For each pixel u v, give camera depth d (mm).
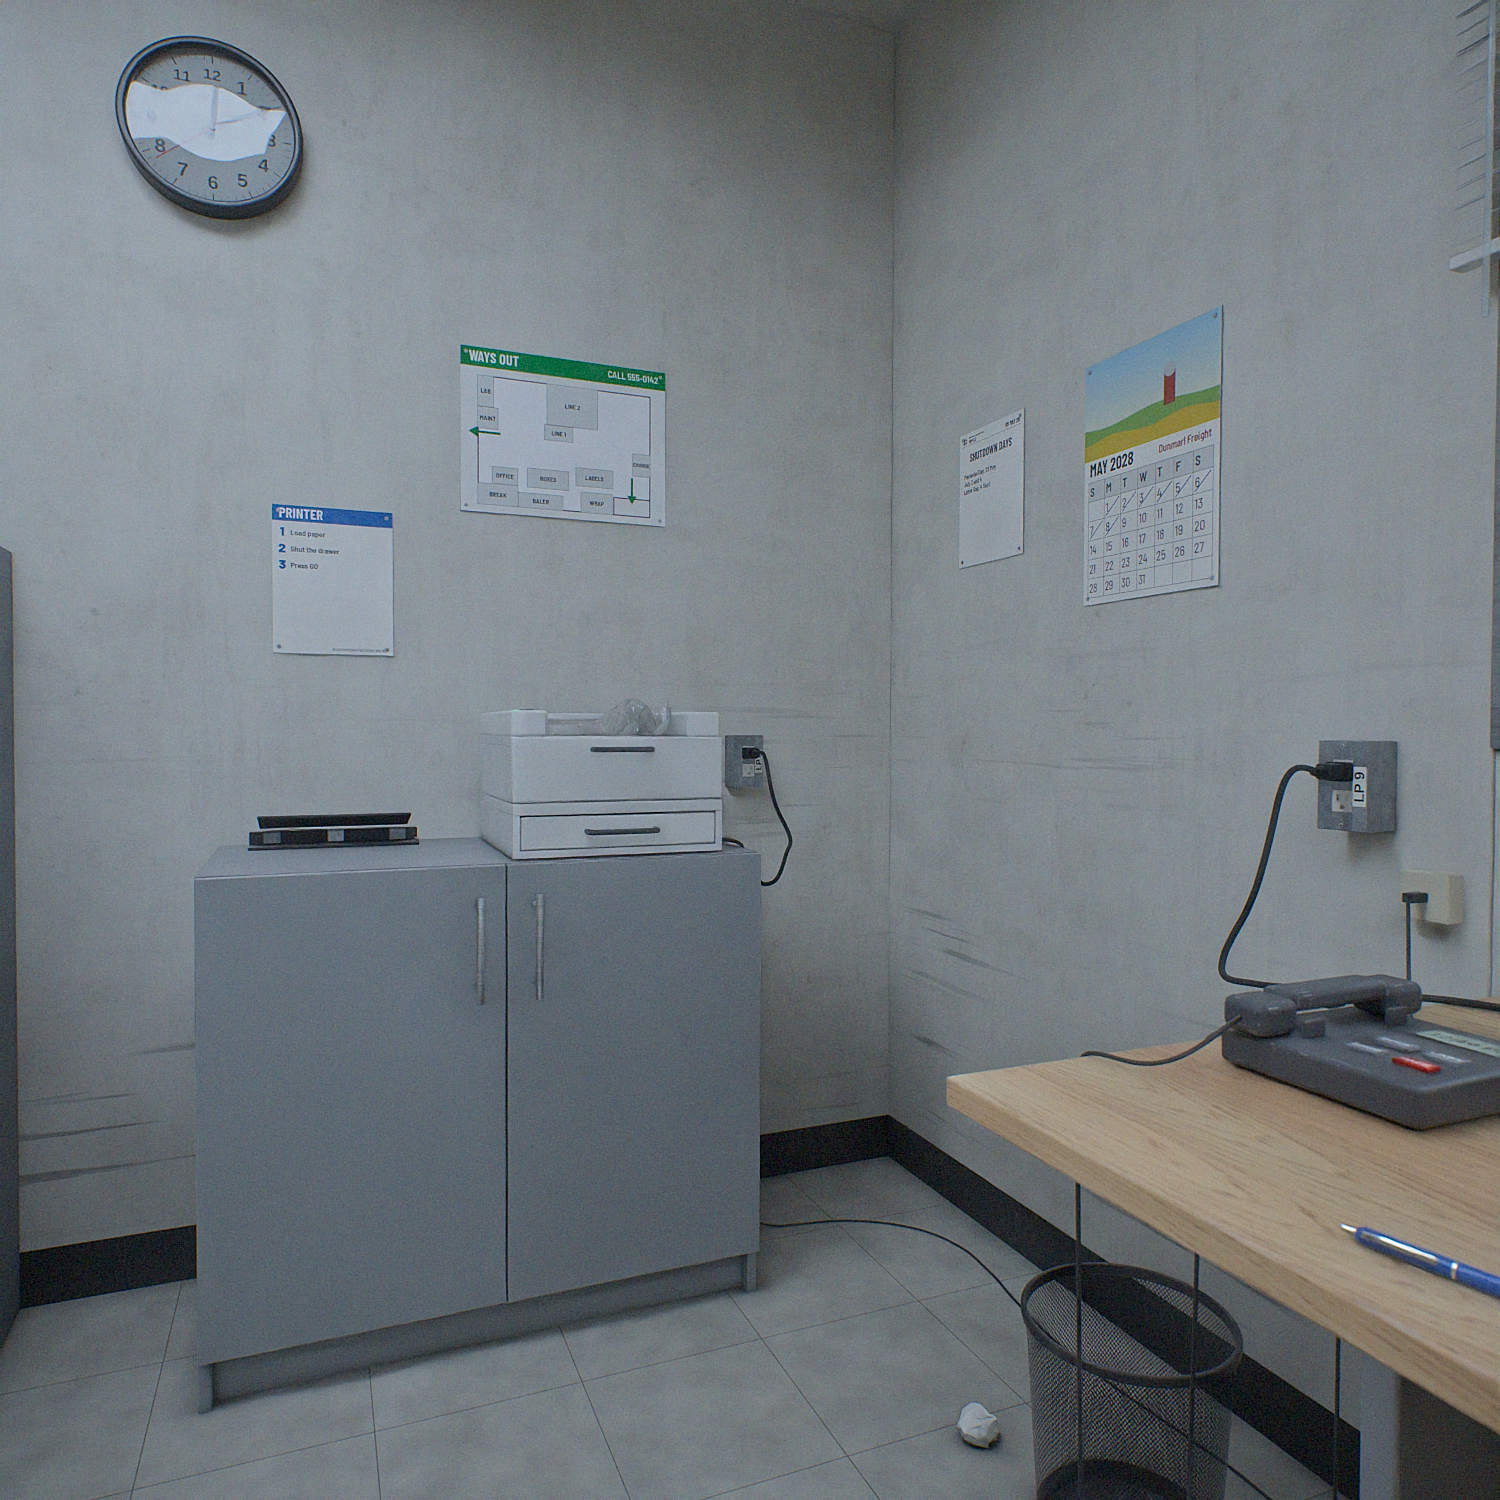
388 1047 1621
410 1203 1638
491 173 2095
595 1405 1570
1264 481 1502
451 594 2082
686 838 1834
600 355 2188
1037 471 1972
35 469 1809
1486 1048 835
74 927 1846
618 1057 1764
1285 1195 649
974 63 2154
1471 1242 590
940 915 2285
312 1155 1582
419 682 2062
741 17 2294
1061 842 1914
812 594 2389
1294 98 1453
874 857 2466
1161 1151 716
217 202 1867
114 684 1862
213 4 1900
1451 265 1200
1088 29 1837
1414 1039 861
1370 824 1302
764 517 2339
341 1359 1646
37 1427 1516
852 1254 2025
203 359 1905
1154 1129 756
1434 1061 803
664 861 1788
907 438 2403
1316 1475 1427
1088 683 1845
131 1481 1408
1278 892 1483
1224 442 1568
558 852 1748
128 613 1868
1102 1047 1817
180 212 1886
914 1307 1839
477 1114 1675
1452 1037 864
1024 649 2011
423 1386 1614
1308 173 1433
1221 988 1578
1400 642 1315
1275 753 1487
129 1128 1885
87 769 1848
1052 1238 1938
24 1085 1822
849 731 2433
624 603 2219
